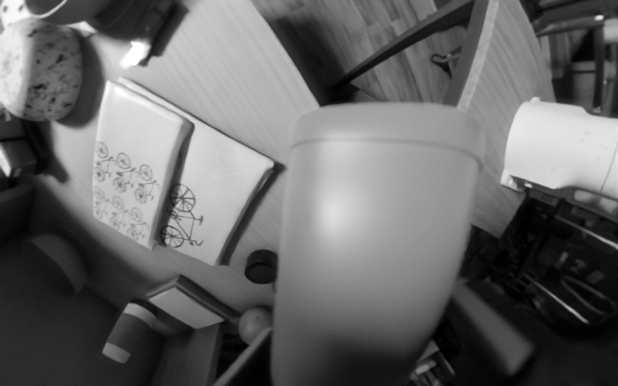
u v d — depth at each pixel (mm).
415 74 861
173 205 162
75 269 133
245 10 111
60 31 56
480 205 213
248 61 130
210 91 134
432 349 341
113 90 99
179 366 194
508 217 262
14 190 81
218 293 232
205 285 222
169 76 121
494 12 101
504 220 261
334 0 649
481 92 138
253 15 114
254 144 160
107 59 97
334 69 799
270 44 127
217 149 144
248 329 206
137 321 184
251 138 157
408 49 796
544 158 128
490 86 137
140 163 132
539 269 1976
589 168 73
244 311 260
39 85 57
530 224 2040
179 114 128
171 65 117
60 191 127
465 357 2902
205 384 152
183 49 114
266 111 150
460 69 156
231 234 183
